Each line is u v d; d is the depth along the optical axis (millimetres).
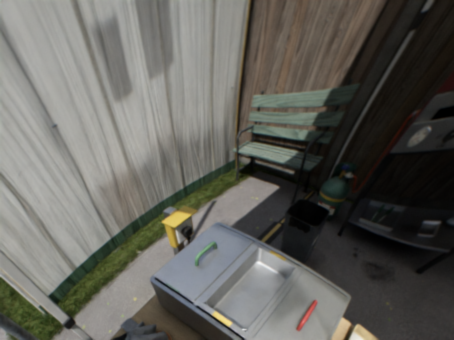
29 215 1303
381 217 1596
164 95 1437
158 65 1322
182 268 710
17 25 934
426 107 1110
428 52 1410
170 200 2296
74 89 1103
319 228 1353
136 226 2205
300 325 545
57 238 1619
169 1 1245
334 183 1647
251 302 694
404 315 1437
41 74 1012
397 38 1431
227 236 746
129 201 1933
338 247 1822
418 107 1510
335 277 1686
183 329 812
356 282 1634
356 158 1808
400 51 1392
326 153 1927
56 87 1057
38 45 979
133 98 1311
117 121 1326
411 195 1762
